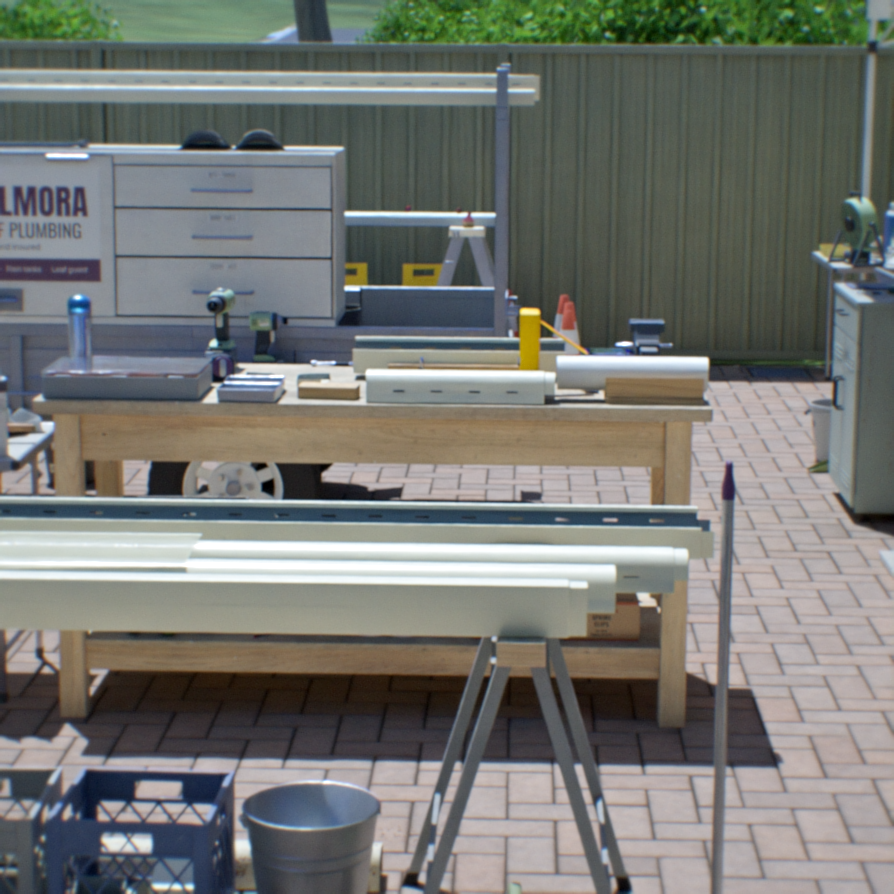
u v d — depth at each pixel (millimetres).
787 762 5705
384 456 5895
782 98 12368
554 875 4923
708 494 9053
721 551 4218
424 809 5339
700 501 8915
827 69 12344
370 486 9167
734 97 12389
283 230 7618
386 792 5456
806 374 12326
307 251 7628
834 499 8973
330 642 5990
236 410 5846
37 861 4517
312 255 7630
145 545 4428
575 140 12465
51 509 4740
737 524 8496
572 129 12454
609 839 4820
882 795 5463
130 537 4630
